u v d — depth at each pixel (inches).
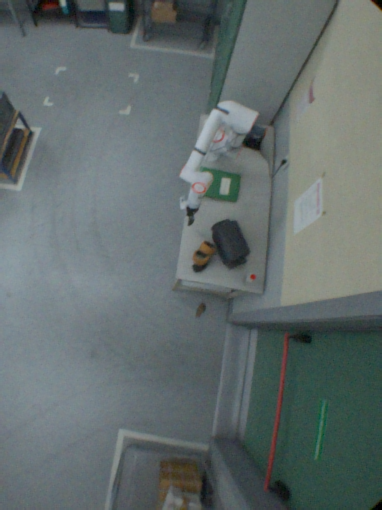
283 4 52.73
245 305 88.41
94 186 117.57
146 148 121.37
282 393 62.37
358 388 43.24
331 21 52.65
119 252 110.97
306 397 58.34
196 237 77.15
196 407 97.77
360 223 39.35
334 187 47.94
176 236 112.19
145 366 101.21
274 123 87.47
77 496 90.95
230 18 76.20
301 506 48.61
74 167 119.73
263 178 80.98
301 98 67.26
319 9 51.32
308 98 62.95
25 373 100.96
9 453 94.35
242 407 95.36
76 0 135.24
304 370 61.67
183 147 121.27
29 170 119.76
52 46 136.55
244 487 61.90
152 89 128.65
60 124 124.88
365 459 36.88
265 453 70.64
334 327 52.02
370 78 39.21
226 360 101.12
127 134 123.10
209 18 131.16
